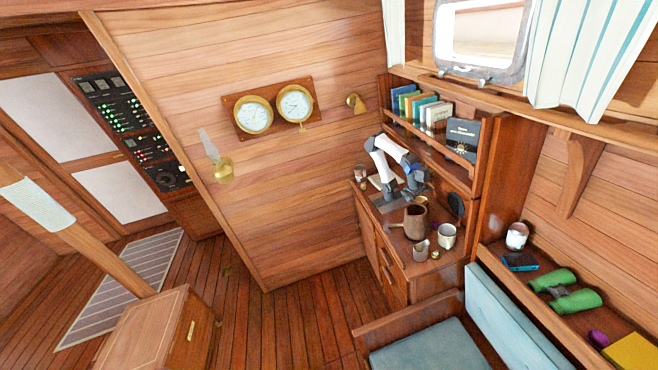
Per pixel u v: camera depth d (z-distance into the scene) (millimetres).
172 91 1230
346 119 1580
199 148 1401
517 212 1038
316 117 1496
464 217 1237
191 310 1735
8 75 2192
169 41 1134
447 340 1259
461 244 1194
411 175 1252
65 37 1720
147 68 1159
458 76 935
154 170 2290
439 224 1285
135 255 2849
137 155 2187
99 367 1418
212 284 2333
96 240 1529
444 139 1282
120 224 3096
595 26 440
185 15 1106
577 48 479
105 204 2934
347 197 1901
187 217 2611
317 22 1266
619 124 505
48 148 2523
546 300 877
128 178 2863
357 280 2121
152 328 1548
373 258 1864
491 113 1047
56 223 1371
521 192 974
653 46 458
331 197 1856
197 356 1658
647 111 487
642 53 472
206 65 1217
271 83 1345
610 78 432
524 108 654
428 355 1223
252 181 1600
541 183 922
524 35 634
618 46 412
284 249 1975
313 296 2063
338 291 2065
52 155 2560
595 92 453
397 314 1188
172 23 1107
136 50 1118
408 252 1125
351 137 1655
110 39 1072
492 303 984
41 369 1967
